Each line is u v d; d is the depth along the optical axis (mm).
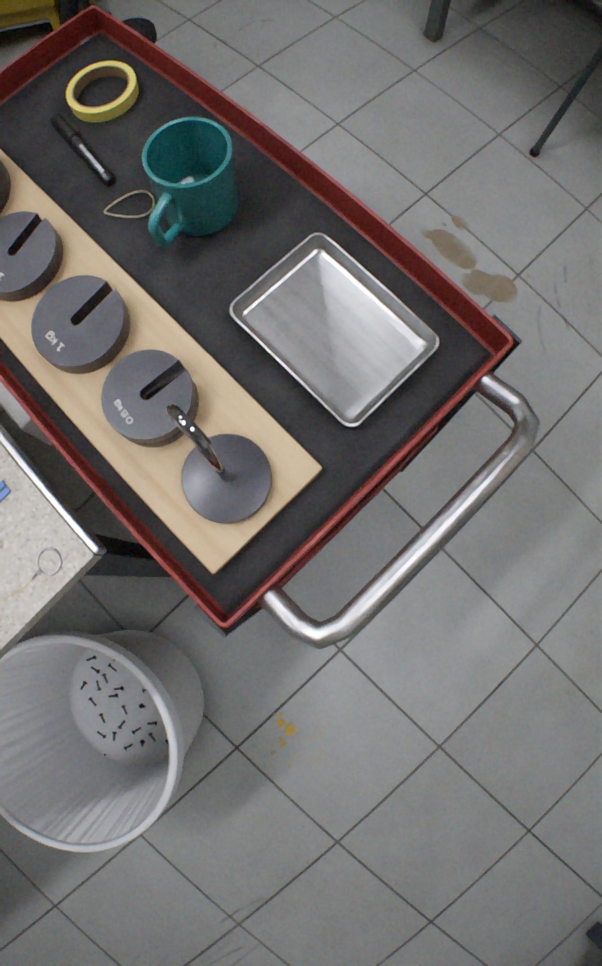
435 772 1272
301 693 1297
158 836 1244
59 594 550
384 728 1287
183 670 1169
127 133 623
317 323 587
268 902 1222
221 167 514
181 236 602
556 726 1287
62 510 551
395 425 574
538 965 1192
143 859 1235
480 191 1481
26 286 556
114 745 1272
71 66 640
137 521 559
